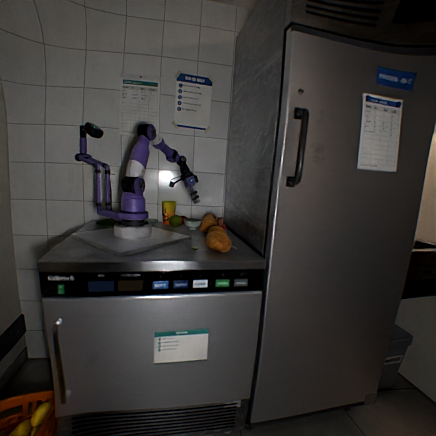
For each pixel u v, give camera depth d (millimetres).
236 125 1358
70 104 1316
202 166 1523
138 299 851
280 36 865
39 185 1360
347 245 982
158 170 1475
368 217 978
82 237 995
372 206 973
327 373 1094
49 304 793
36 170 1342
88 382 871
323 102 853
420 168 992
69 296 806
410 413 1348
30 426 955
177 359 924
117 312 844
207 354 946
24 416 994
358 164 924
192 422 1019
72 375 854
